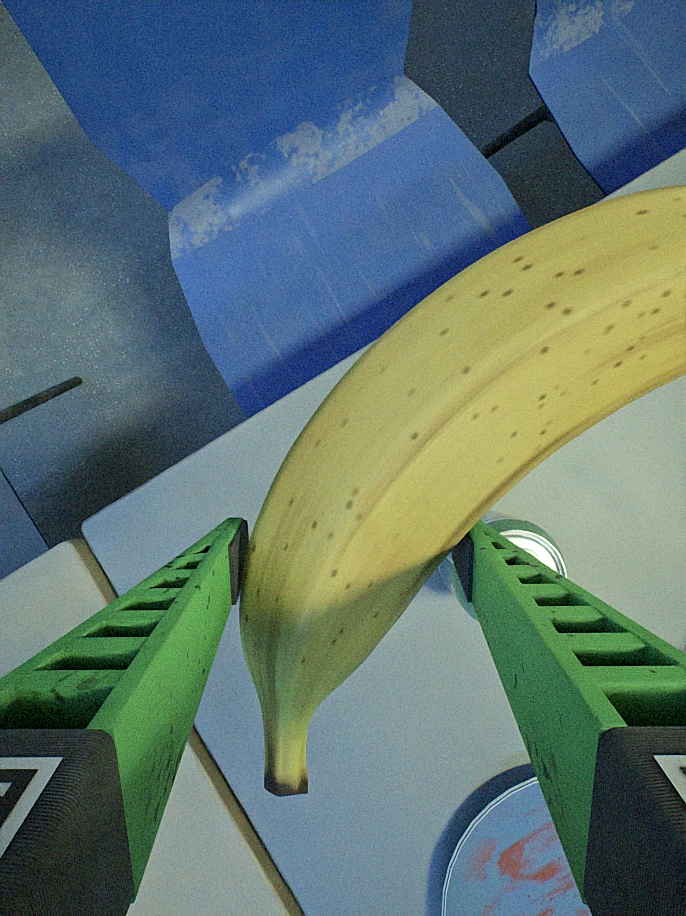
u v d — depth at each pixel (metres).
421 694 0.440
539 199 1.175
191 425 1.194
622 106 0.732
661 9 0.745
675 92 0.731
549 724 0.078
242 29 0.584
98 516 0.455
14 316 1.218
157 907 0.444
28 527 0.734
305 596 0.116
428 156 0.742
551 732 0.077
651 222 0.109
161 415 1.198
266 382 0.731
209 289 0.747
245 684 0.446
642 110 0.730
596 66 0.740
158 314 1.204
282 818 0.442
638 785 0.055
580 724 0.067
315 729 0.443
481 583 0.117
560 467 0.440
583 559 0.437
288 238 0.755
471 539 0.126
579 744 0.068
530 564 0.109
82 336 1.210
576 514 0.439
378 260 0.742
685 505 0.435
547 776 0.079
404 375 0.113
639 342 0.109
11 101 1.232
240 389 0.729
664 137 0.725
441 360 0.110
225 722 0.446
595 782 0.063
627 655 0.080
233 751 0.445
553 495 0.440
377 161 0.752
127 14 0.514
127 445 1.199
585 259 0.108
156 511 0.453
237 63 0.613
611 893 0.060
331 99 0.710
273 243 0.755
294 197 0.760
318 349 0.736
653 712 0.072
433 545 0.121
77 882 0.055
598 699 0.067
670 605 0.434
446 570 0.365
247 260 0.753
